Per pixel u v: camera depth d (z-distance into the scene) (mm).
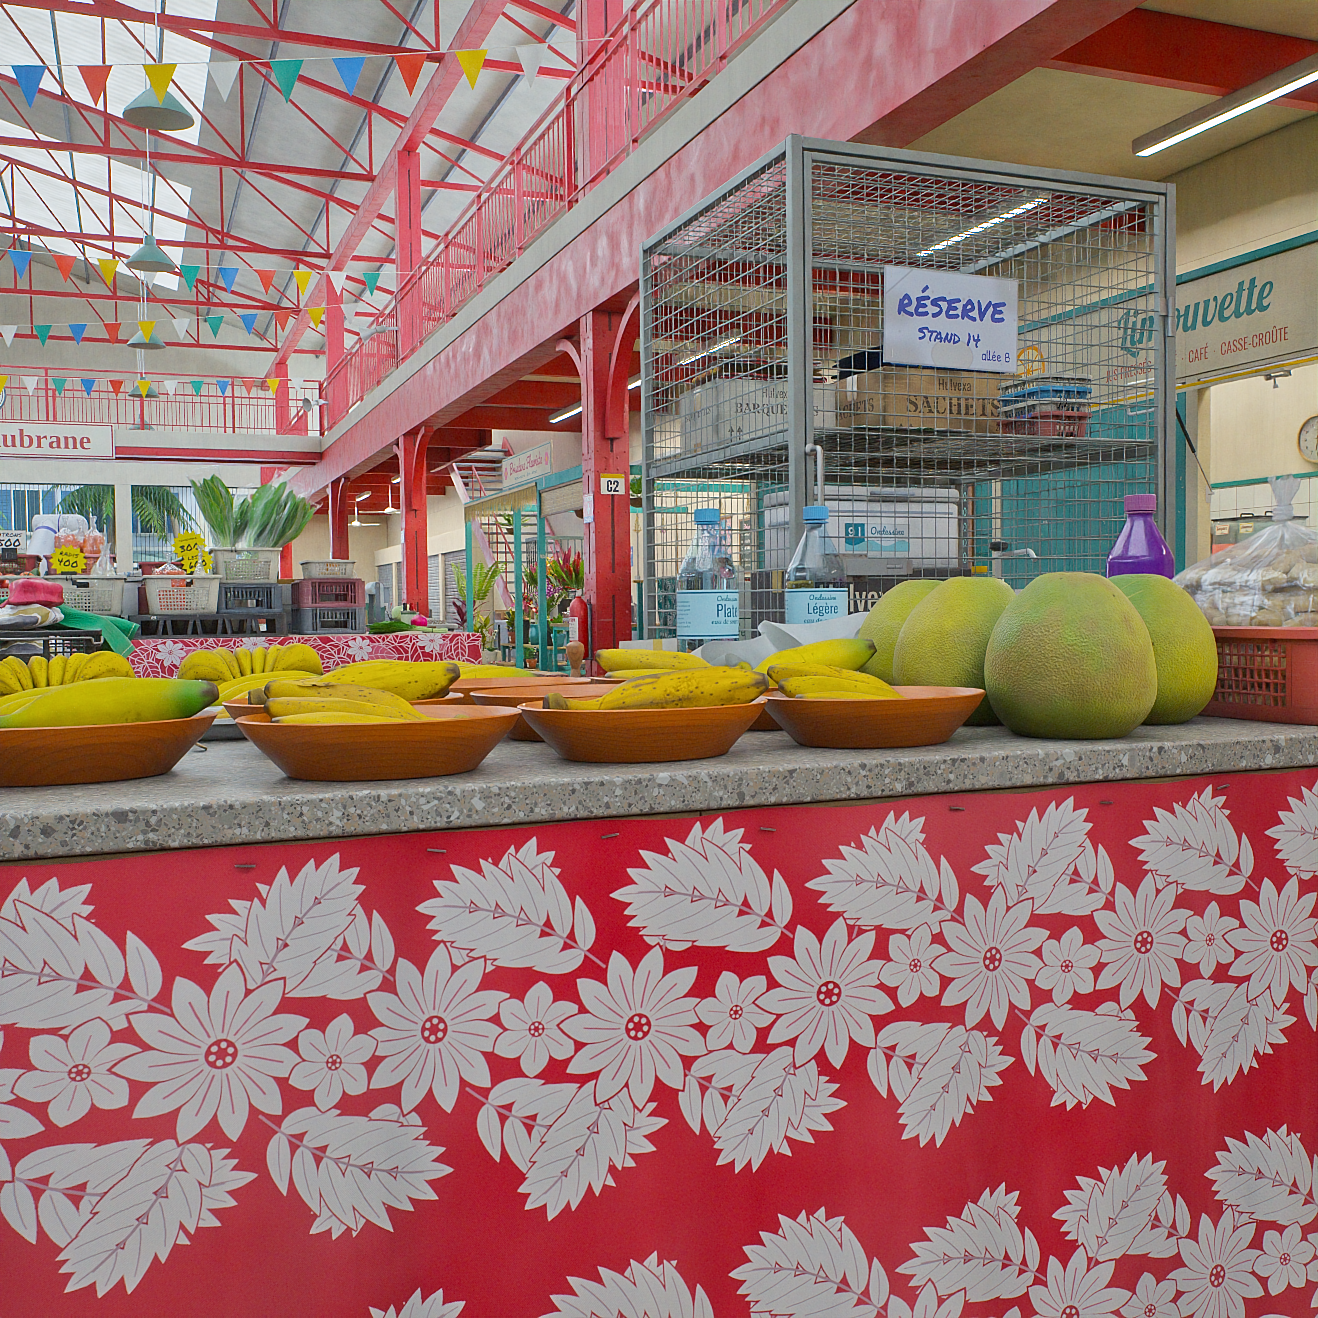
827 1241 987
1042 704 1088
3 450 23532
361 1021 862
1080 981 1064
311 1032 850
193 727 933
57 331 35538
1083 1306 1074
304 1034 849
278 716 920
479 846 881
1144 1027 1085
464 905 880
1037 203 3263
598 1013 913
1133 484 6787
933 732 1063
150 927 807
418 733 880
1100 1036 1072
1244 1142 1129
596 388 10708
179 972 815
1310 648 1188
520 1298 893
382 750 879
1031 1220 1049
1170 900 1091
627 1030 921
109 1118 800
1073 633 1076
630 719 951
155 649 5121
